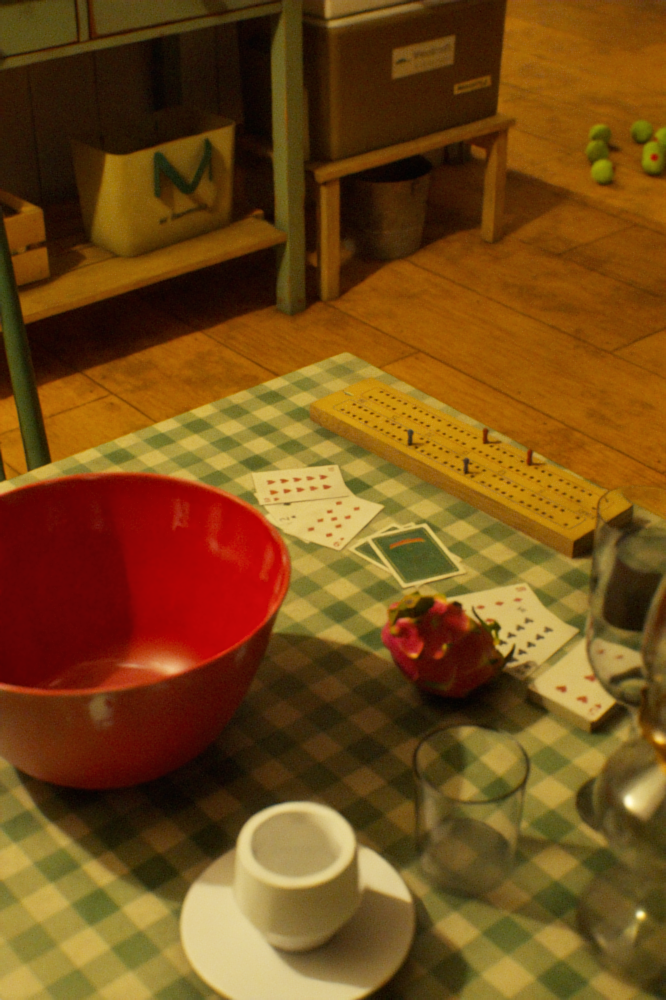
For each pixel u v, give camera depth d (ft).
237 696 3.574
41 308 10.225
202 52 12.317
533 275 12.436
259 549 3.854
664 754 2.956
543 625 4.262
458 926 3.330
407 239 12.655
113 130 11.133
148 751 3.462
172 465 5.013
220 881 3.360
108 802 3.656
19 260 10.310
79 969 3.224
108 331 11.504
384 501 4.828
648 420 10.353
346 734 3.871
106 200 10.798
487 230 12.985
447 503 4.819
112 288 10.523
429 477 4.912
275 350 11.241
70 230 11.410
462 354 11.198
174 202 11.000
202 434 5.191
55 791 3.688
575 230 13.273
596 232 13.236
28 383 6.383
